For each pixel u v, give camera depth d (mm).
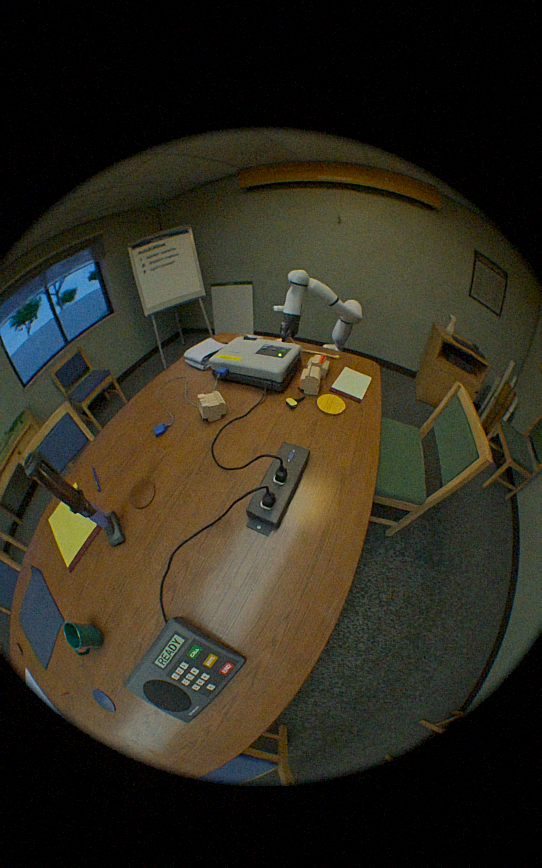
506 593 570
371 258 1231
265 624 370
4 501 988
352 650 758
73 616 324
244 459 620
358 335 2016
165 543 487
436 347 1334
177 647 294
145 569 445
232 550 475
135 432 724
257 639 349
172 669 261
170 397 821
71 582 392
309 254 1475
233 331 2594
